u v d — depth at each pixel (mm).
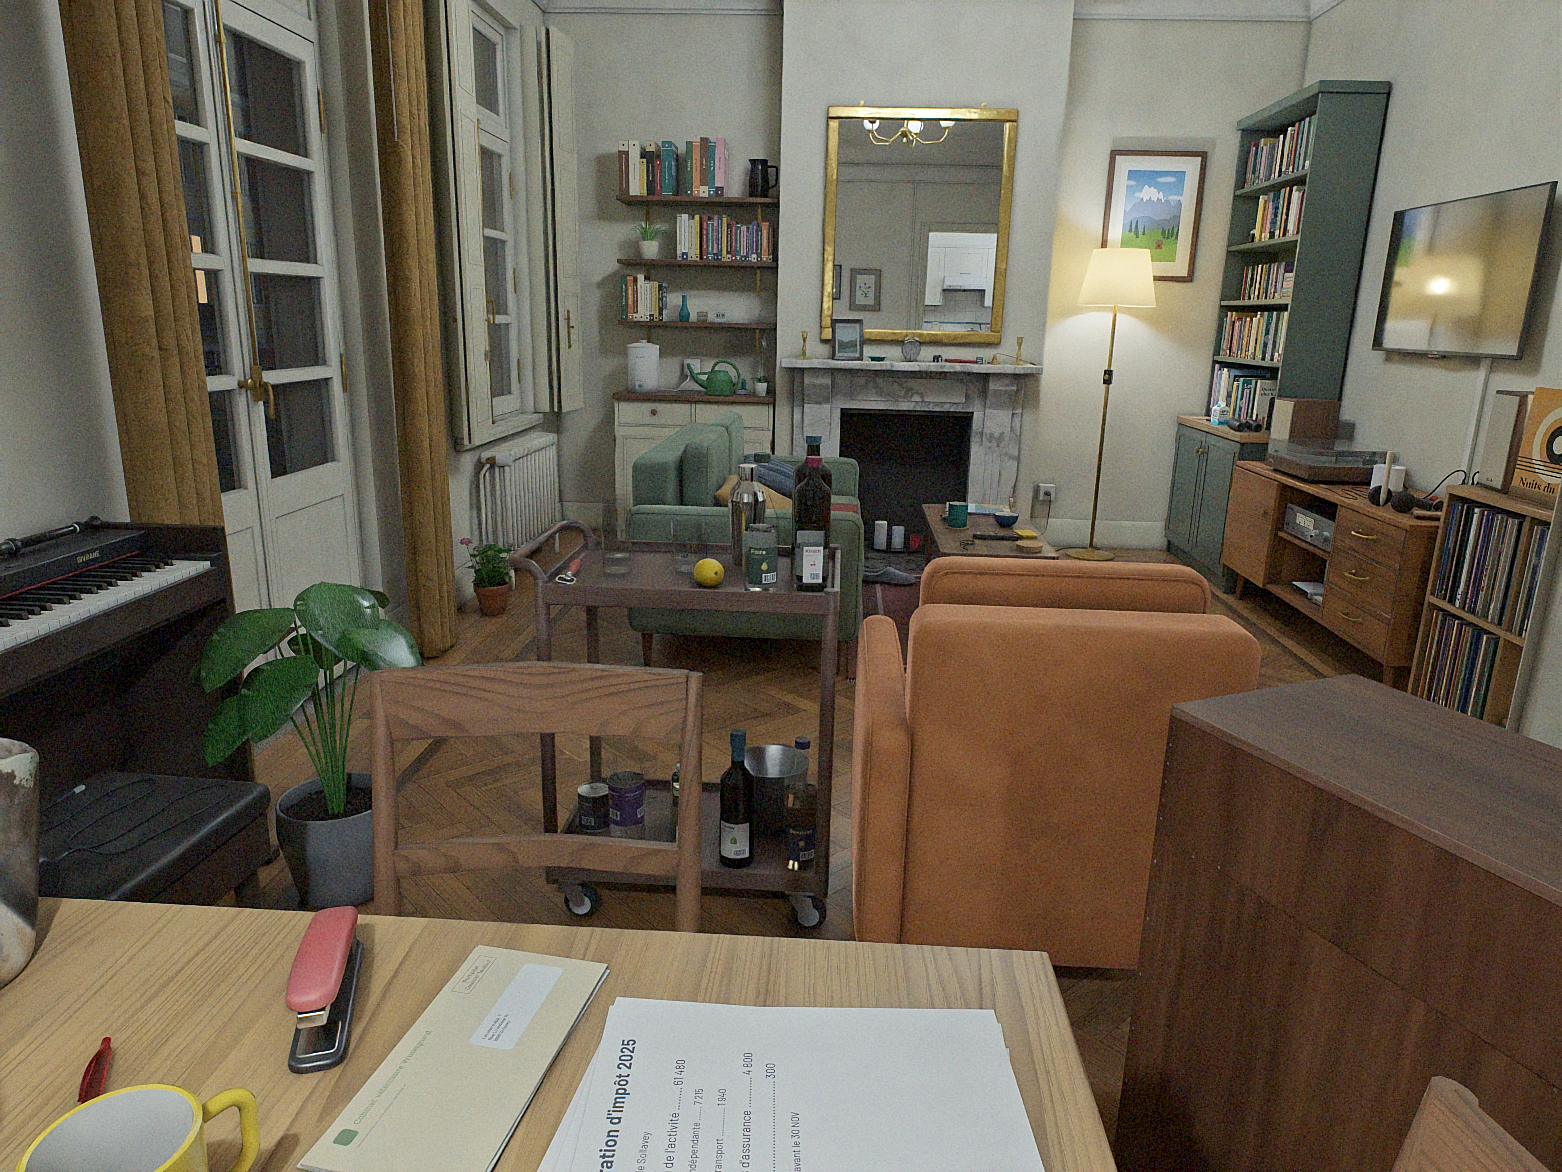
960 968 831
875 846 1763
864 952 849
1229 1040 1292
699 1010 769
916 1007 783
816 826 2055
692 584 2060
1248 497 4534
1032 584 1816
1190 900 1336
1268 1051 1235
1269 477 4349
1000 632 1667
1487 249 3519
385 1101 669
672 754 2976
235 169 2751
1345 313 4563
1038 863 1757
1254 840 1230
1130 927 1775
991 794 1727
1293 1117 1208
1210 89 5225
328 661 2144
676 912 1197
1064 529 5832
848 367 5102
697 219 5318
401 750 2957
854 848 1883
